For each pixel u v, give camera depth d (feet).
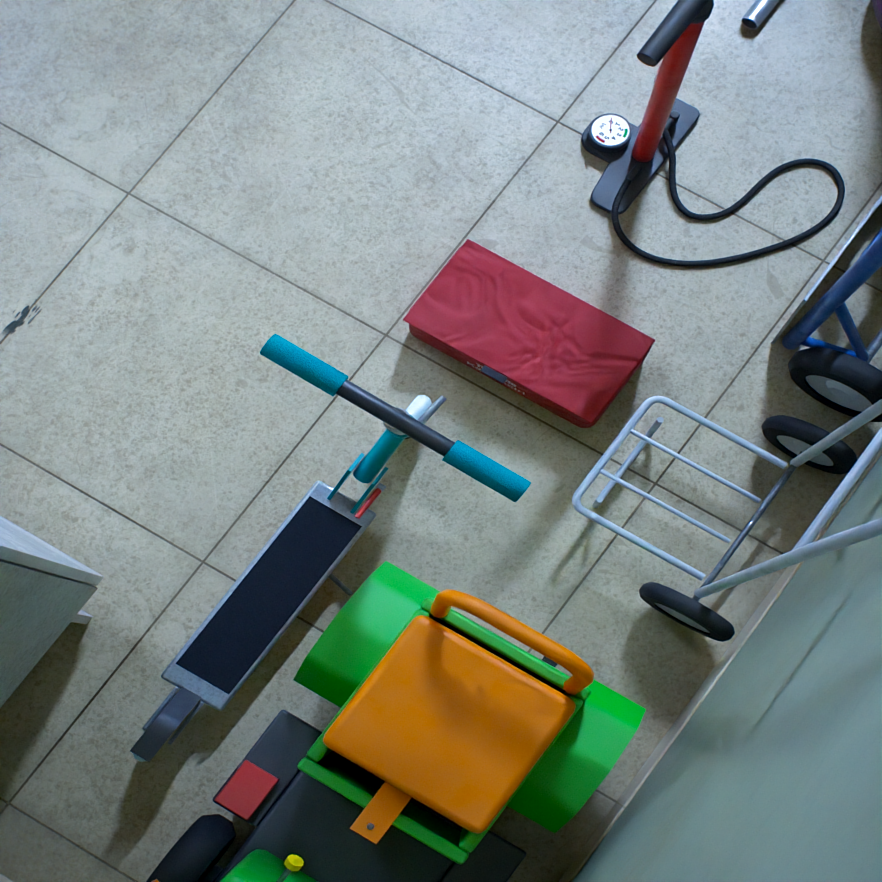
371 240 7.381
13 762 6.873
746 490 7.094
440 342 7.050
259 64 7.587
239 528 7.088
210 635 6.732
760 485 7.098
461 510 7.092
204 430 7.190
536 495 7.102
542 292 7.006
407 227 7.393
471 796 5.868
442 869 6.402
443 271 7.034
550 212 7.400
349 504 6.869
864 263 5.816
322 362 5.116
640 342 6.949
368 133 7.500
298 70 7.577
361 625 6.261
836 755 3.979
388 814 5.970
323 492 6.866
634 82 7.539
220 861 6.769
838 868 3.312
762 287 7.304
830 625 5.234
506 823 6.787
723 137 7.471
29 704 6.927
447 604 5.758
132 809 6.822
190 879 6.244
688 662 6.928
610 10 7.624
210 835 6.346
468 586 7.016
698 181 7.424
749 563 7.021
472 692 5.930
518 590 7.009
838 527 6.543
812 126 7.477
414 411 6.801
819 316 6.600
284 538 6.818
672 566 7.023
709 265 7.331
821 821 3.682
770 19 7.602
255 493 7.122
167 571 7.049
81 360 7.271
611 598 6.995
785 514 7.068
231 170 7.468
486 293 7.009
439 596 5.800
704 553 7.034
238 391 7.228
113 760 6.869
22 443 7.188
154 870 6.278
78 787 6.846
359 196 7.430
